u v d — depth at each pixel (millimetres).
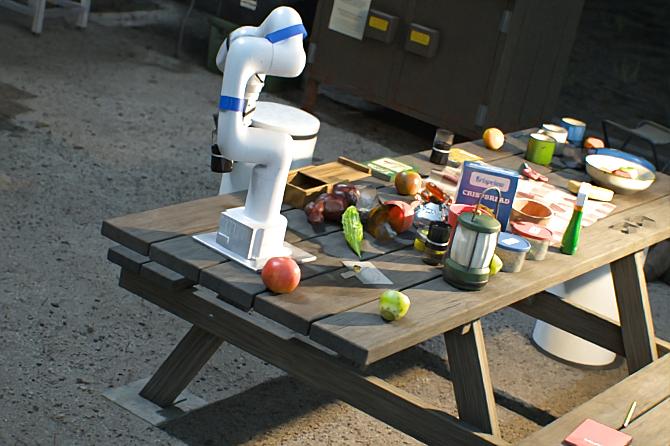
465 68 6857
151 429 3921
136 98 7072
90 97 6915
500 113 6926
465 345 3431
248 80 3376
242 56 3095
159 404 4053
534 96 7186
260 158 3150
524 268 3551
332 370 3627
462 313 3184
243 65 3097
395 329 3003
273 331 3730
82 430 3839
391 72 7105
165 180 5971
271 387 4333
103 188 5713
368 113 7769
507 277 3461
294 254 3276
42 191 5532
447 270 3326
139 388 4135
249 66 3105
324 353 3667
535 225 3683
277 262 3029
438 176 4107
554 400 4684
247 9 7710
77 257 4979
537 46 7004
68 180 5716
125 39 8203
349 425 4203
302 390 4358
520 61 6910
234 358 4472
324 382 3648
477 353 3416
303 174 3757
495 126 6945
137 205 5609
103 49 7872
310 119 5052
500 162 4461
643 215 4234
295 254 3277
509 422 4454
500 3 6696
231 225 3201
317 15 7308
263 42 3120
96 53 7755
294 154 4965
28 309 4493
